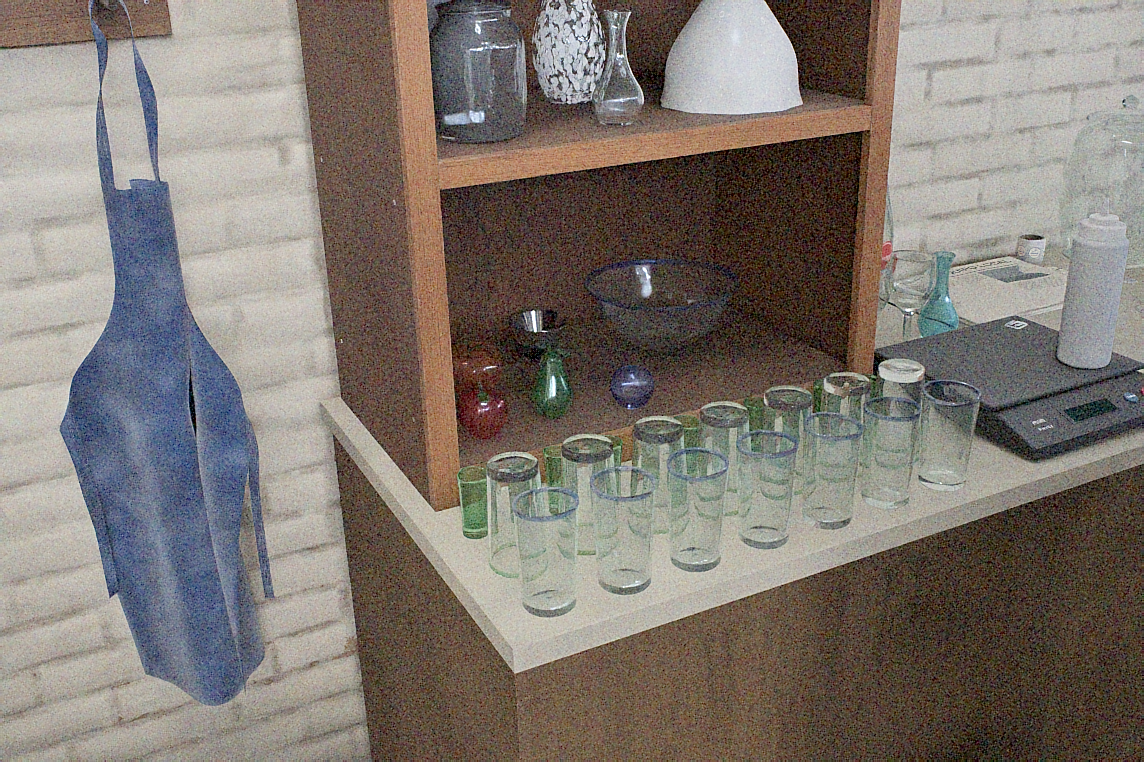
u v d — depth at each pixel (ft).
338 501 7.057
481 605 4.608
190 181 6.012
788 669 5.283
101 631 6.632
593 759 4.905
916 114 8.098
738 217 7.051
